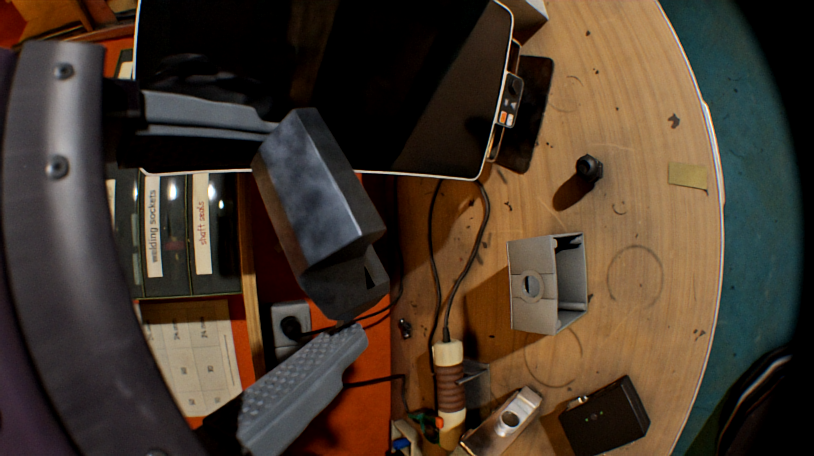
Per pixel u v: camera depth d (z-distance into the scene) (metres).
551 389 0.235
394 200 0.568
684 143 0.094
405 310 0.559
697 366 0.078
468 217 0.378
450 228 0.418
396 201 0.569
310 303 0.572
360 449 0.616
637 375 0.138
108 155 0.055
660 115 0.111
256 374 0.364
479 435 0.225
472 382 0.363
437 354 0.348
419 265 0.505
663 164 0.119
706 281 0.083
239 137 0.079
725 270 0.252
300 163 0.078
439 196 0.438
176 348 0.465
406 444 0.505
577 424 0.174
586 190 0.203
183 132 0.062
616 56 0.133
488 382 0.332
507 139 0.291
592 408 0.163
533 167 0.263
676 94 0.088
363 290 0.097
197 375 0.478
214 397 0.488
